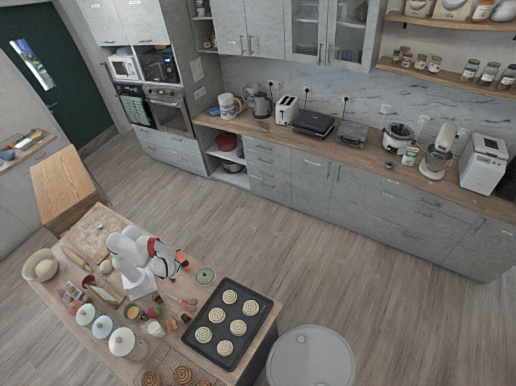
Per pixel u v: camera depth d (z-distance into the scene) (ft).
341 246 8.418
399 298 7.129
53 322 7.179
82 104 11.567
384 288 7.380
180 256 4.485
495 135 5.572
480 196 5.516
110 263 4.942
